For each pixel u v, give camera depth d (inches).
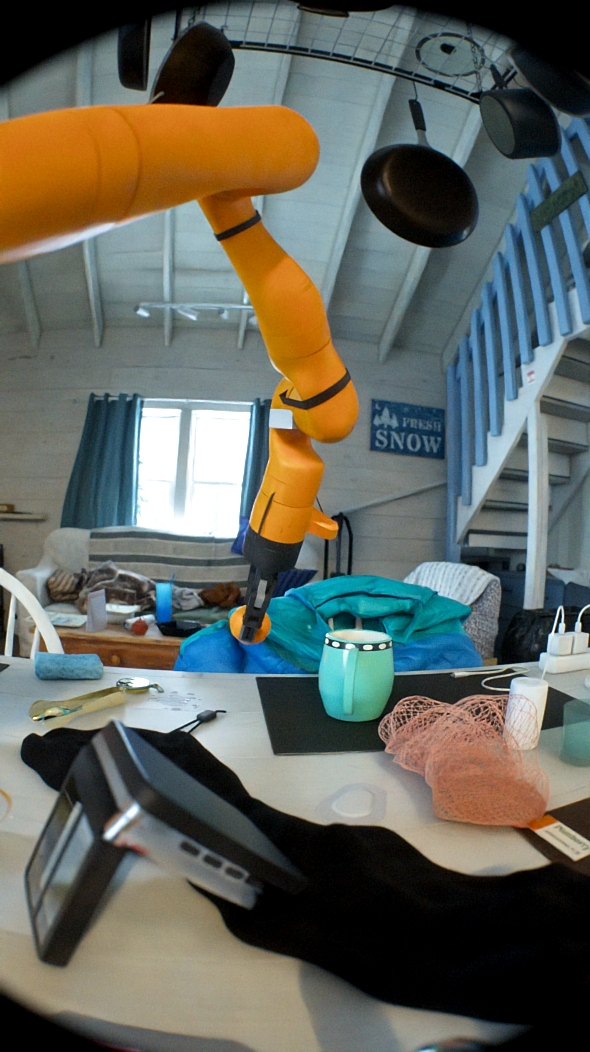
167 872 10.37
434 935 7.20
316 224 126.77
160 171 8.25
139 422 158.35
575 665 30.95
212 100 24.25
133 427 154.17
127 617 93.84
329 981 6.72
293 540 24.94
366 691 22.28
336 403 21.08
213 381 163.88
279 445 23.49
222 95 25.48
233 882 7.70
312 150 12.69
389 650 23.13
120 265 134.01
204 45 18.55
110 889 9.13
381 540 174.18
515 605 131.23
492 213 118.48
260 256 16.30
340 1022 5.44
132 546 144.60
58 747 14.33
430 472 177.05
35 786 13.45
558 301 87.78
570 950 5.11
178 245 130.35
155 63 71.05
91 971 6.02
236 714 23.54
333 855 9.99
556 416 119.34
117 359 158.07
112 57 65.89
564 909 6.51
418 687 28.84
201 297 150.63
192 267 138.85
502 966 5.57
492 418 120.50
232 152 9.88
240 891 7.77
